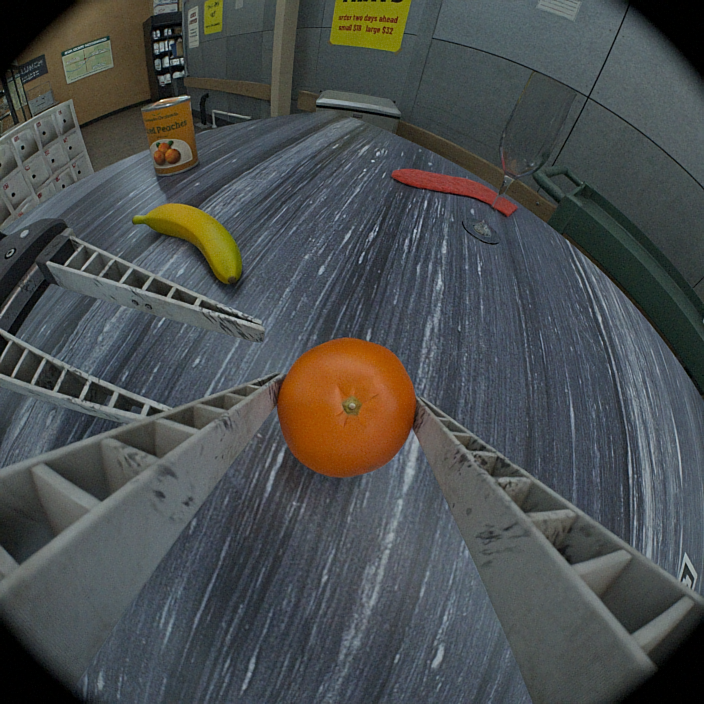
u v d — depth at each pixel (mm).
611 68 381
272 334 204
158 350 181
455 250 297
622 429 205
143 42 2597
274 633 102
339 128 503
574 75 503
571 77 517
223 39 1510
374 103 895
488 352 226
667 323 337
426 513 152
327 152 407
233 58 1622
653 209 576
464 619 115
